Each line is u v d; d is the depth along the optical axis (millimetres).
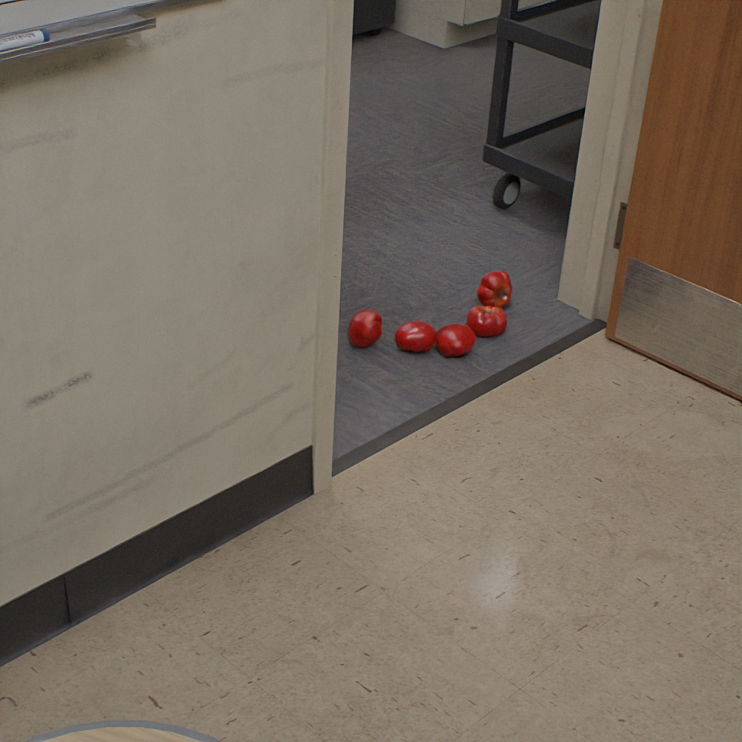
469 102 4259
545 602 2301
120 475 2137
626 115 2860
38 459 1995
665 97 2712
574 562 2394
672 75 2682
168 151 1923
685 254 2818
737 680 2168
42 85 1724
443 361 2941
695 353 2893
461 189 3702
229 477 2337
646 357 3002
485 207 3613
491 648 2200
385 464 2611
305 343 2331
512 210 3607
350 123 4060
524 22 3380
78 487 2080
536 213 3599
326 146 2142
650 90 2730
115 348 2012
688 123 2697
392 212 3557
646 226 2861
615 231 3006
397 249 3379
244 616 2232
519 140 3597
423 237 3443
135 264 1969
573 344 3031
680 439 2737
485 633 2229
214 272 2095
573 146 3592
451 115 4158
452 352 2924
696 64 2636
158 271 2008
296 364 2338
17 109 1712
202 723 2031
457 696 2106
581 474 2618
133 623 2204
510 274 3299
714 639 2246
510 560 2389
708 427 2779
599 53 2867
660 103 2725
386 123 4075
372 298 3161
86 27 1706
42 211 1808
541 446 2690
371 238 3423
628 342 3010
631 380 2917
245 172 2051
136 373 2066
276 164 2092
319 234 2234
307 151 2130
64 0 1679
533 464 2637
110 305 1968
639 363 2978
